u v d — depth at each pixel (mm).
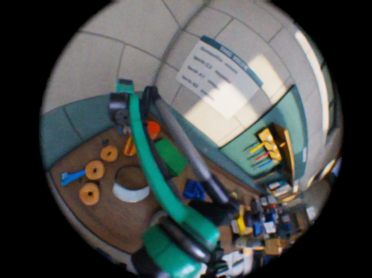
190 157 60
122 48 106
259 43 132
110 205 110
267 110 283
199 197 317
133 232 87
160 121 526
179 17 112
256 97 277
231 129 409
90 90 105
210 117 412
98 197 92
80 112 100
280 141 256
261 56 166
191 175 438
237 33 142
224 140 461
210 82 314
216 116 398
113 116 69
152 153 69
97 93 137
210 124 434
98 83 120
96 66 78
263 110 292
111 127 296
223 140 464
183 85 360
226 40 181
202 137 501
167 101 436
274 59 142
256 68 208
